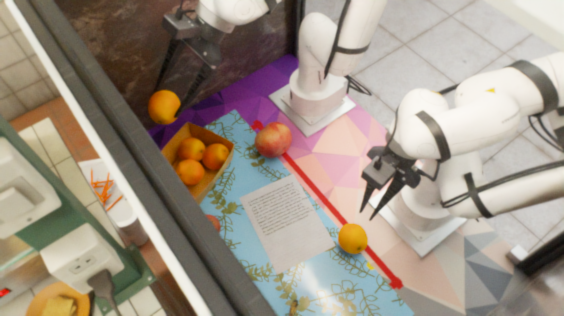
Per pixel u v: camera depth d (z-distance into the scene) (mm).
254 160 1097
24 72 2094
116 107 324
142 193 285
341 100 1167
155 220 275
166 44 986
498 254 963
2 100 2123
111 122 325
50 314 832
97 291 665
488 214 714
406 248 972
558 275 655
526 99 626
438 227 979
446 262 954
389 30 2561
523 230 1888
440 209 928
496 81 639
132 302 862
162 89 1078
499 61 2421
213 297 249
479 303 907
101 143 307
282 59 1284
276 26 1178
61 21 374
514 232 1884
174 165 1091
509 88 629
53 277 889
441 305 906
